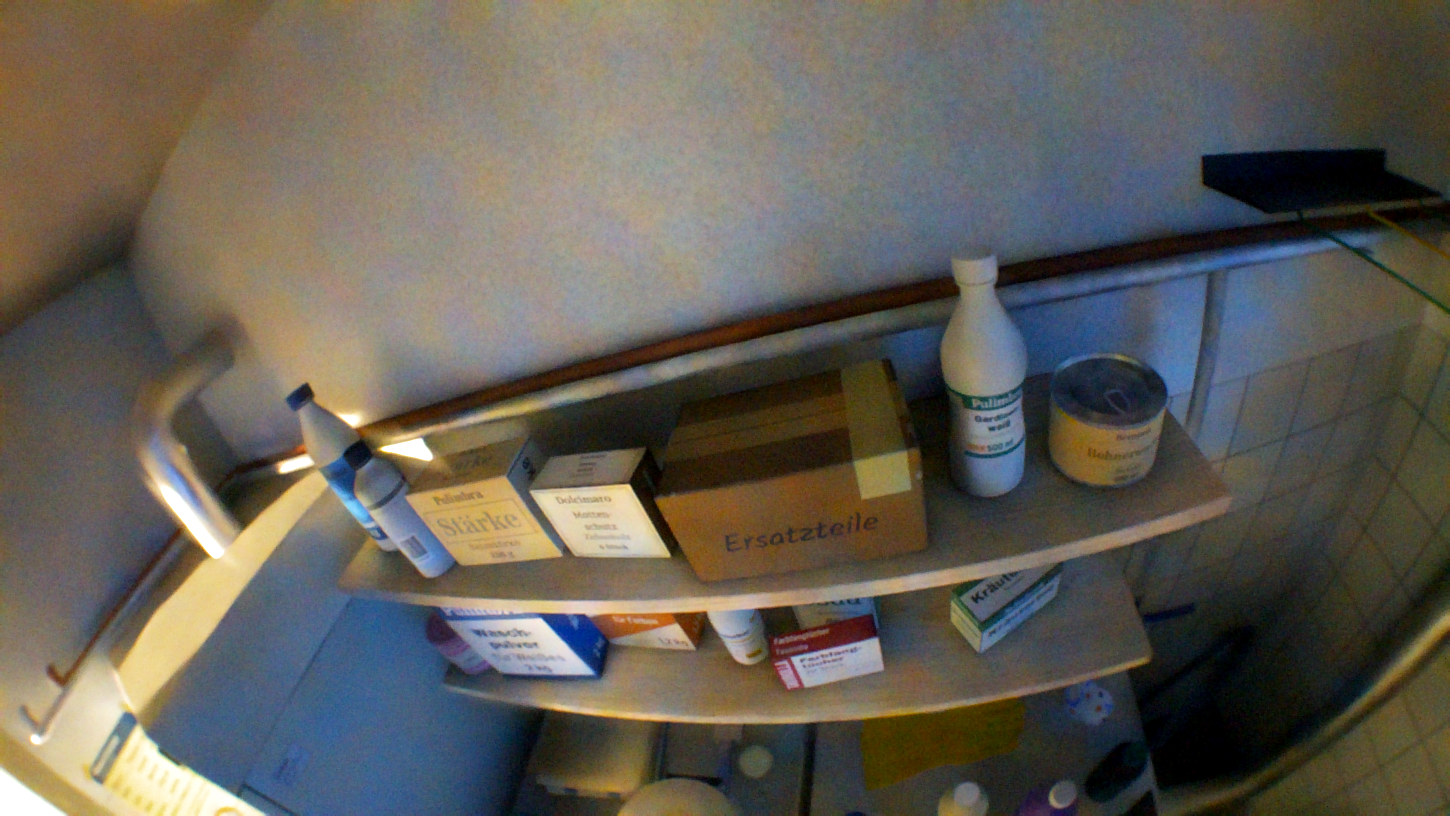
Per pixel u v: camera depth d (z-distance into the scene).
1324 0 0.165
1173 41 0.281
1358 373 0.376
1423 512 0.284
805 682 0.581
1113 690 0.631
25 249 0.273
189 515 0.583
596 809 0.778
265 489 0.817
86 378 0.546
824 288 0.506
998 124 0.382
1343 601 0.481
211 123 0.459
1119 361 0.381
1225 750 0.799
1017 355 0.334
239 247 0.581
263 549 0.578
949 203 0.435
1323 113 0.240
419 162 0.483
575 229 0.510
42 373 0.432
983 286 0.323
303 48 0.402
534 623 0.621
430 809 0.651
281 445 0.848
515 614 0.614
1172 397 0.490
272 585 0.543
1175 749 0.912
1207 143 0.324
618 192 0.481
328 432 0.554
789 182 0.452
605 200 0.488
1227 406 0.475
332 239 0.553
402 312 0.603
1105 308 0.454
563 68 0.415
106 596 0.508
